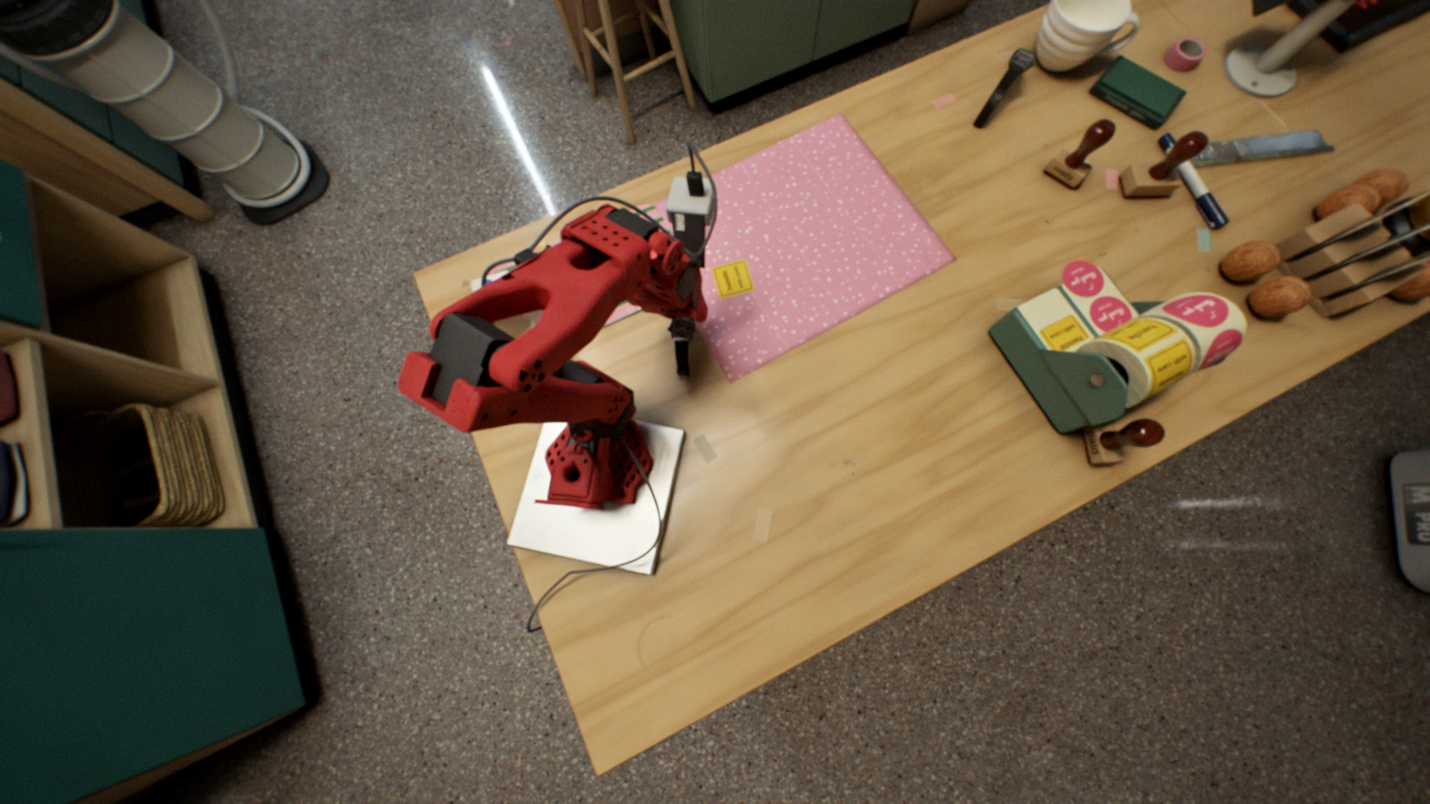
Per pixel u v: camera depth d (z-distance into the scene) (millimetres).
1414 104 557
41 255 1292
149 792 1189
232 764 1207
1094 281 446
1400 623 1253
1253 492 1344
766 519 446
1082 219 524
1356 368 1434
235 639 1083
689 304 374
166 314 1427
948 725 1207
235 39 1835
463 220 1611
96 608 887
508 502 453
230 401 1412
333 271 1568
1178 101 548
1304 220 520
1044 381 444
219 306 1534
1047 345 431
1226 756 1181
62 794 749
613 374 485
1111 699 1217
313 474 1395
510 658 1261
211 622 1054
